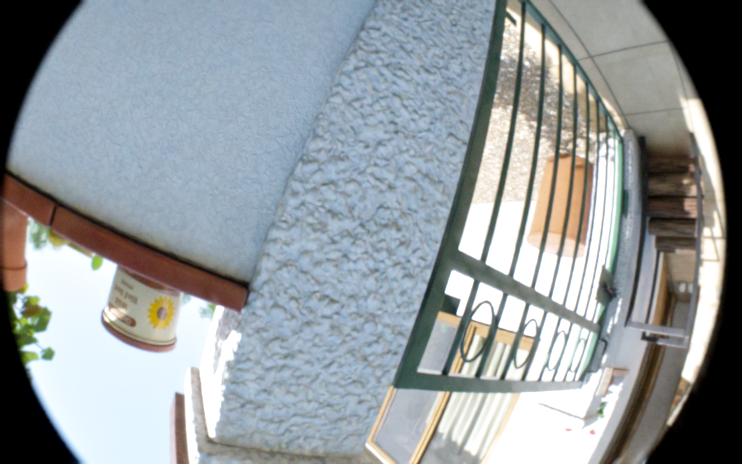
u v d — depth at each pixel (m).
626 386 1.198
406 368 0.445
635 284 0.852
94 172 0.233
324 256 0.339
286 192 0.321
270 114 0.320
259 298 0.308
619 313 0.846
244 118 0.306
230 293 0.289
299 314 0.328
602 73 0.803
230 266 0.306
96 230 0.224
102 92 0.227
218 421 0.284
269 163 0.321
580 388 0.810
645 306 1.198
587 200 1.304
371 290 0.366
